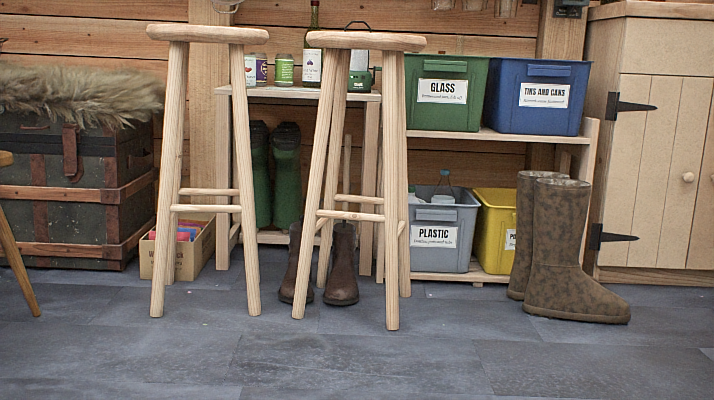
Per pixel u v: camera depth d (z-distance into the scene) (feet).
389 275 5.916
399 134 6.354
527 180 6.537
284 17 8.015
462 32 8.064
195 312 6.203
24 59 8.094
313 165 5.930
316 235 8.224
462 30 8.059
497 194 8.082
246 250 6.077
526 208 6.602
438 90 6.826
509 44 8.100
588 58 7.856
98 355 5.265
